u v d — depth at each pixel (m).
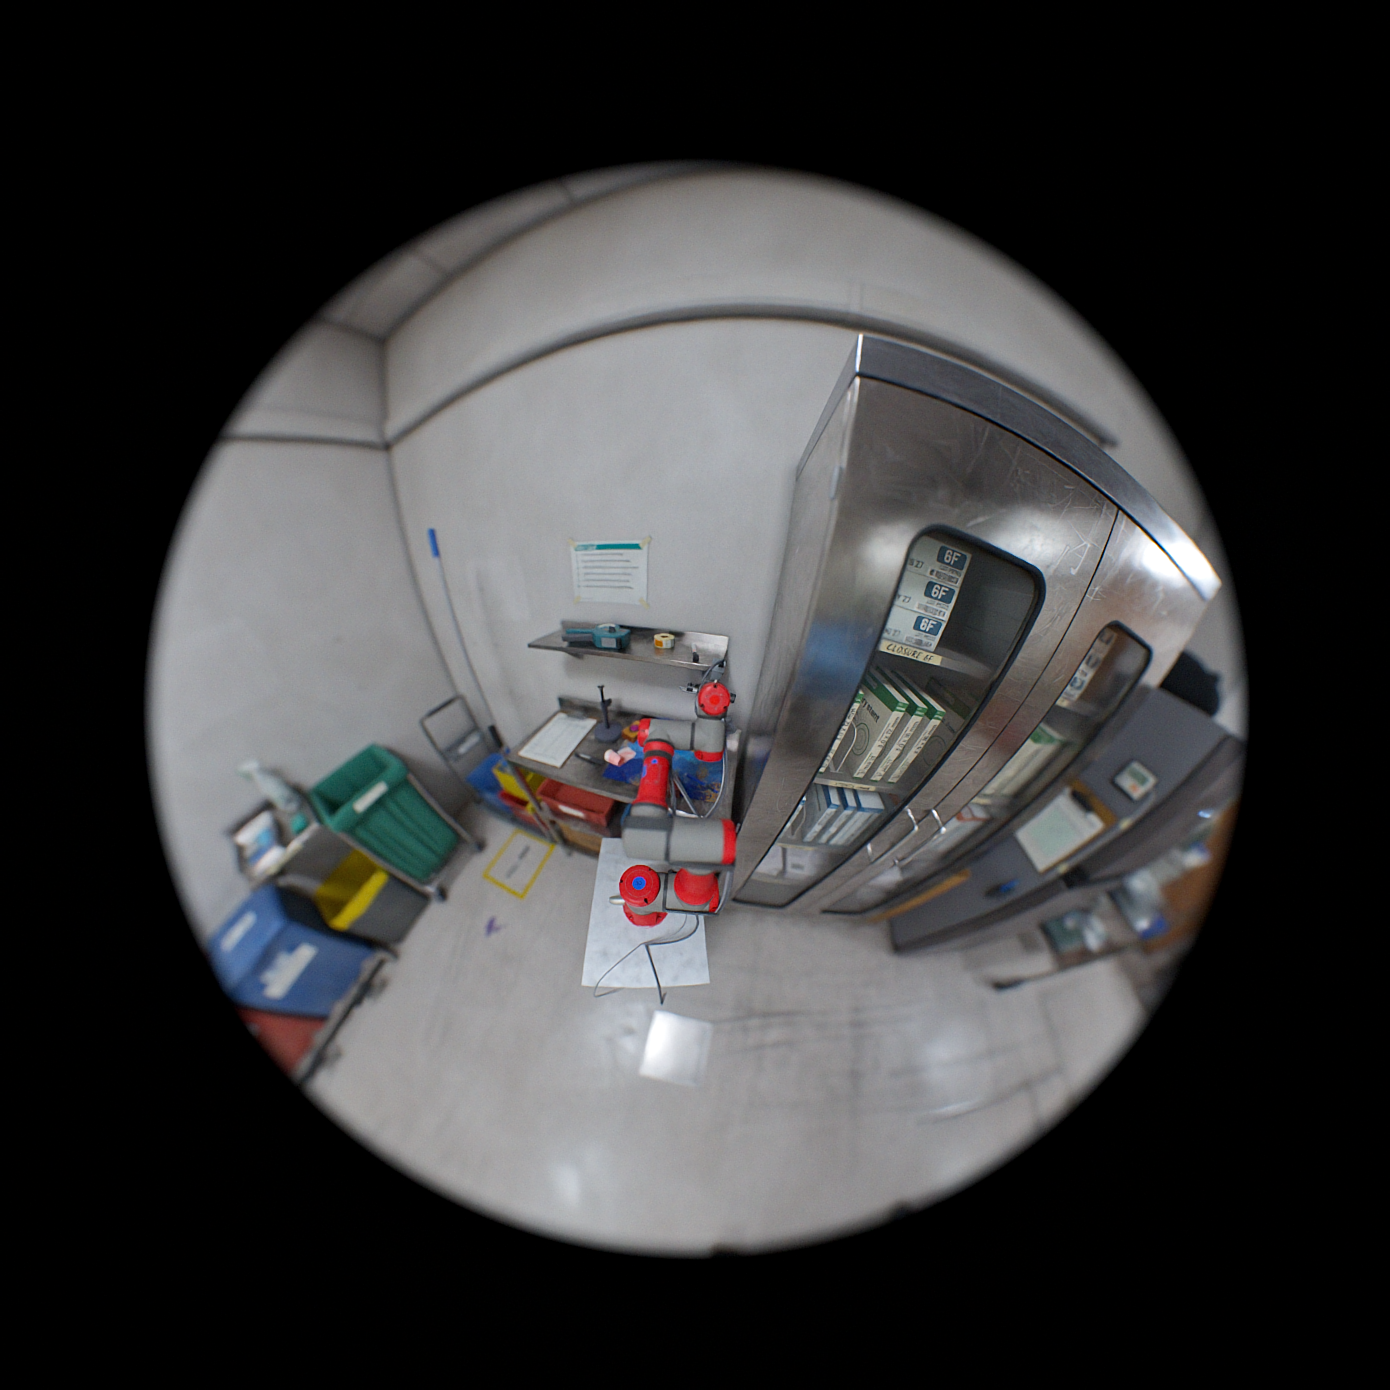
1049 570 0.162
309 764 0.507
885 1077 0.405
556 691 1.108
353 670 0.690
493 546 0.754
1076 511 0.109
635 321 0.289
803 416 0.406
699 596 0.746
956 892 0.689
